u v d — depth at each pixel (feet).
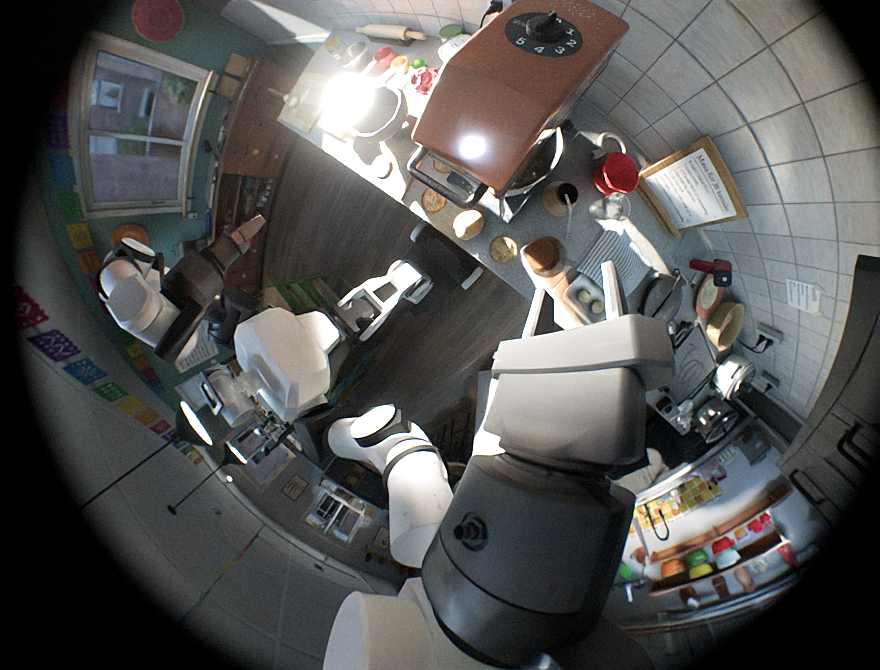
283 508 4.641
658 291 1.406
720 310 1.196
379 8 0.845
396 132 1.444
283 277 6.725
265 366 0.830
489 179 0.661
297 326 1.205
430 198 1.747
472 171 0.670
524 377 0.318
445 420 6.641
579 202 1.518
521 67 0.406
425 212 1.828
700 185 0.758
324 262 5.883
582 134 1.330
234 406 0.536
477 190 0.722
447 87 0.503
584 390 0.213
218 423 5.608
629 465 4.003
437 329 5.545
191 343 0.364
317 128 1.794
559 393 0.241
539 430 0.218
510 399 0.305
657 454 3.388
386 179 1.815
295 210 5.686
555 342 0.307
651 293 1.427
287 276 6.624
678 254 1.352
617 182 1.301
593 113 1.232
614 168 1.258
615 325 0.229
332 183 5.091
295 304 3.076
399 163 1.747
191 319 0.335
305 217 5.641
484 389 4.631
